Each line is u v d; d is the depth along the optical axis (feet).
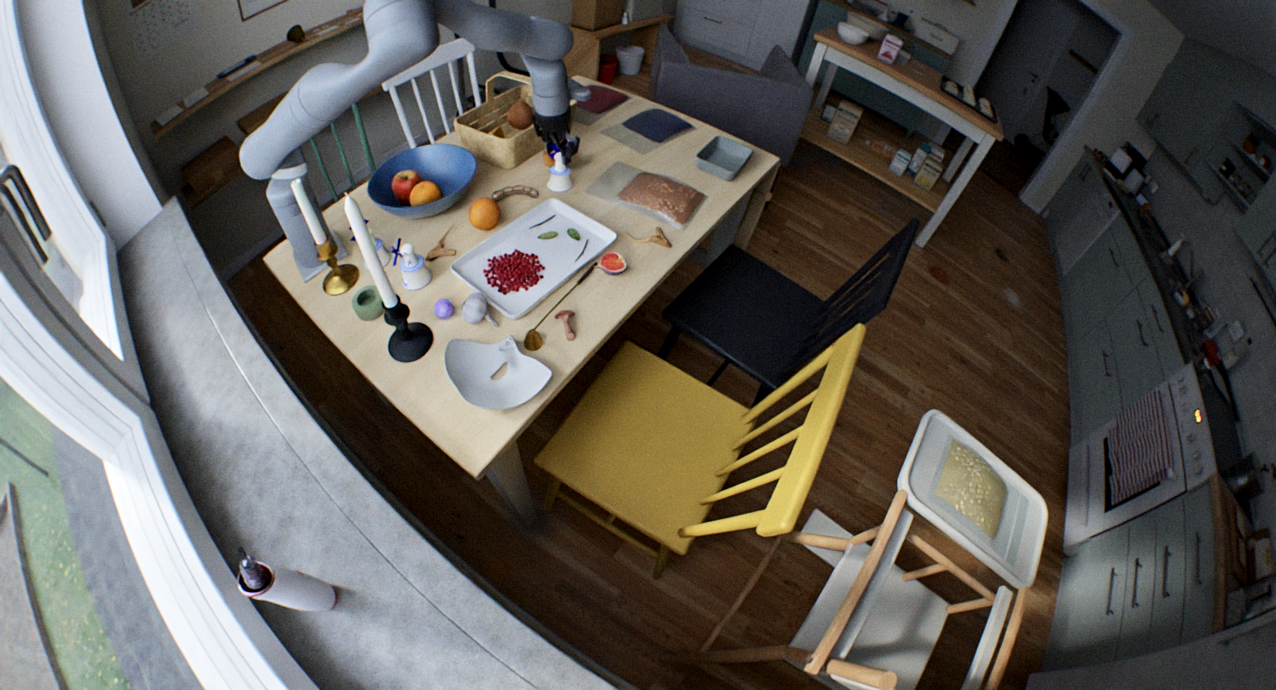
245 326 1.730
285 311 5.080
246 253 5.310
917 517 4.853
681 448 3.358
